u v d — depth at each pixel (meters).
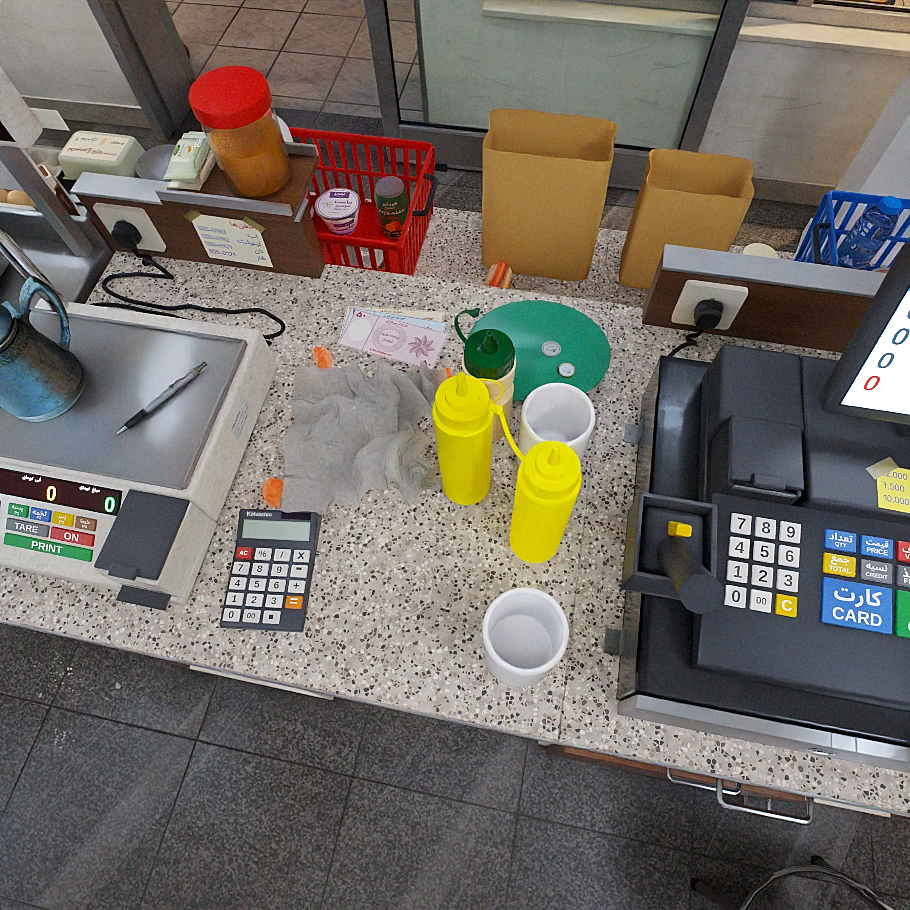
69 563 0.765
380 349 0.954
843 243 1.125
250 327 0.982
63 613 0.788
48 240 1.077
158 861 1.431
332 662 0.754
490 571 0.800
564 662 0.748
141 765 1.521
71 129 2.594
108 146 1.284
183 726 1.559
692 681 0.637
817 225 1.093
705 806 1.455
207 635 0.772
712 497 0.663
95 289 1.025
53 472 0.768
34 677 1.619
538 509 0.634
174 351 0.827
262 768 1.513
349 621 0.776
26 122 0.591
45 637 1.664
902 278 0.527
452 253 1.305
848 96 1.942
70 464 0.756
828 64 1.872
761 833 1.428
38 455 0.762
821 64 1.876
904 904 1.360
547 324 0.967
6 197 1.264
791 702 0.625
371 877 1.409
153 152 1.315
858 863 1.396
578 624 0.768
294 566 0.790
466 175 2.409
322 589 0.794
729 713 0.624
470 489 0.784
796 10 1.832
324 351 0.937
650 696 0.703
